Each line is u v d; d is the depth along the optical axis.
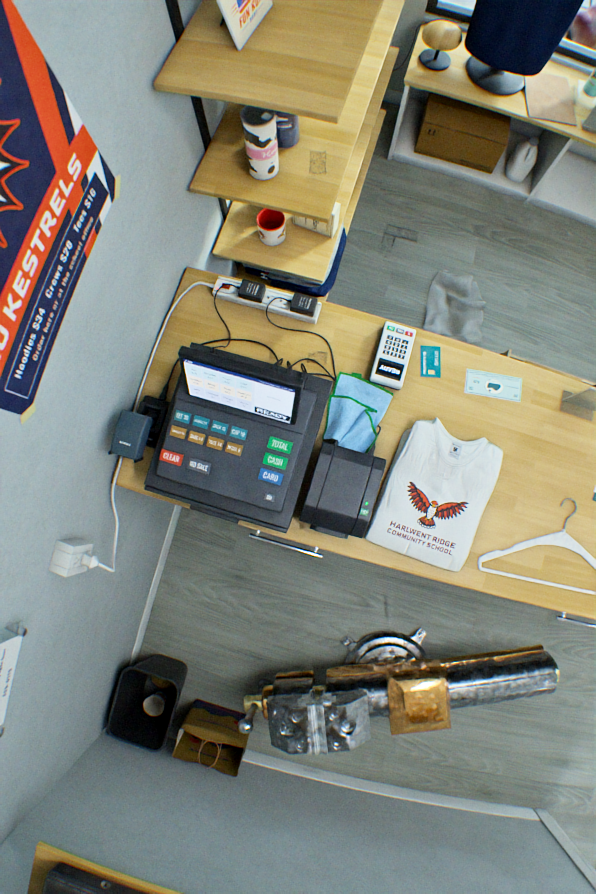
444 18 1.885
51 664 1.216
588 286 2.353
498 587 1.278
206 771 1.826
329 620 2.168
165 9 0.779
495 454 1.273
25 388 0.812
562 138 1.977
